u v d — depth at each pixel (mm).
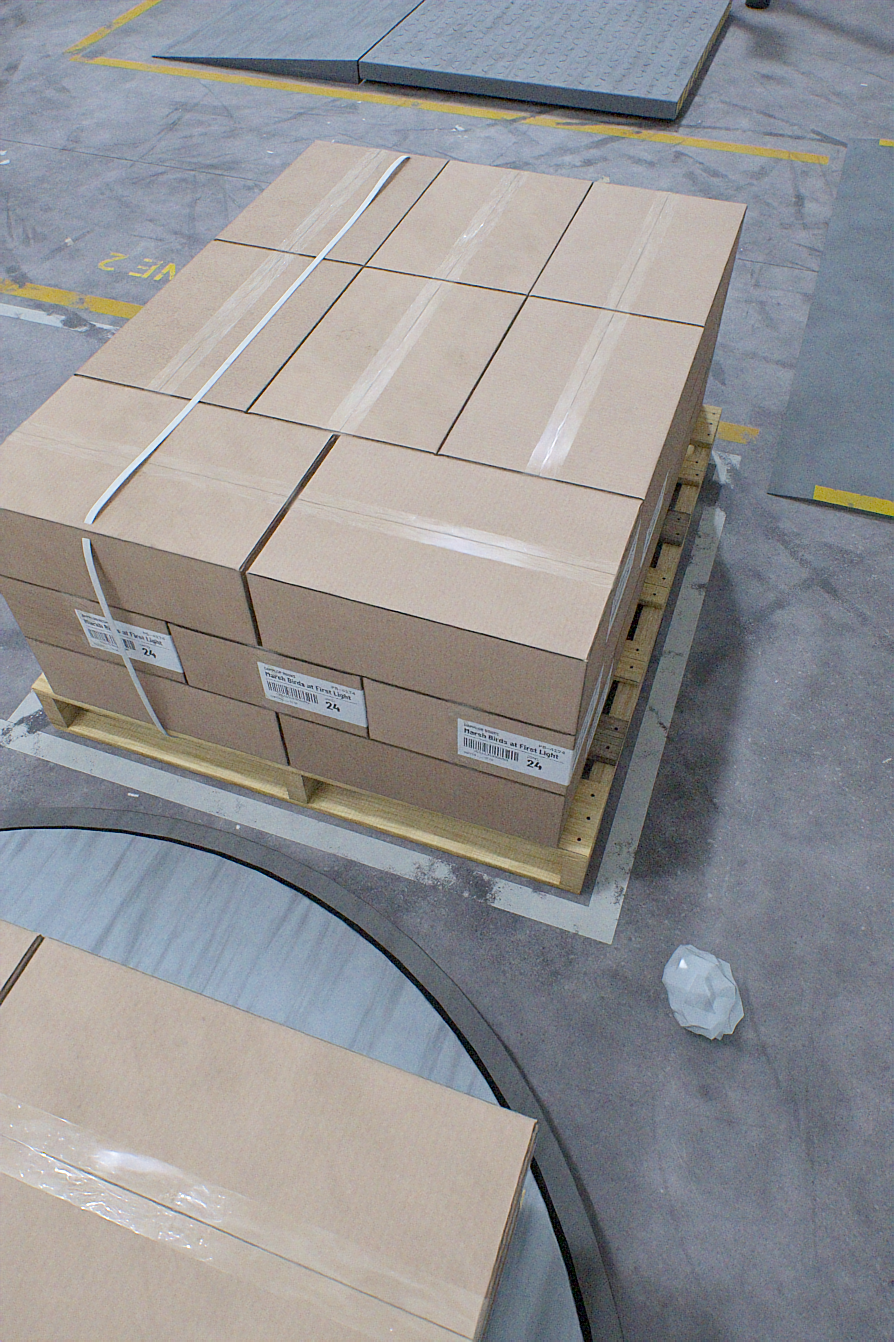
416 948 1471
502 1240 712
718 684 1872
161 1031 807
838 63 3851
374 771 1523
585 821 1541
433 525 1310
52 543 1360
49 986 832
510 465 1389
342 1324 677
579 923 1564
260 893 1518
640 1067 1422
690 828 1673
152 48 4024
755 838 1660
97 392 1510
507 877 1618
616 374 1527
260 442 1427
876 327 2632
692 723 1814
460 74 3602
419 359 1558
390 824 1665
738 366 2543
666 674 1889
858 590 2027
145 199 3171
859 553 2097
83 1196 729
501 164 3309
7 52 4010
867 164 3262
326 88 3738
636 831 1670
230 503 1343
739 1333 1217
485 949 1539
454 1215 719
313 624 1290
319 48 3824
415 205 1892
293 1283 693
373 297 1679
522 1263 1200
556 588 1233
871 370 2505
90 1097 774
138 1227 716
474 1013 1408
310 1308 683
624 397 1489
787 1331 1218
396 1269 697
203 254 1778
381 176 1972
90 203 3156
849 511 2182
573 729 1265
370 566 1261
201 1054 794
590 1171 1335
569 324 1619
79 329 2683
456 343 1587
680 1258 1269
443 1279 693
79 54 3987
